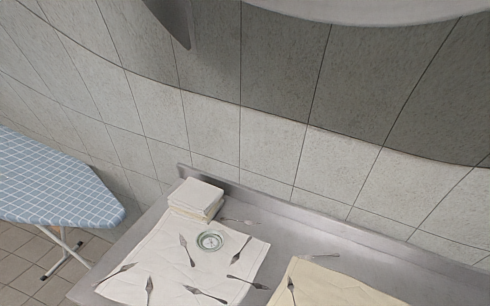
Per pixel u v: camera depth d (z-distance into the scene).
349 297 0.785
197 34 0.646
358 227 0.853
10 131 1.135
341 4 0.316
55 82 0.985
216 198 0.895
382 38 0.523
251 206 0.973
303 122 0.686
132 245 0.858
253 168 0.873
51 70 0.956
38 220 0.908
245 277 0.809
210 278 0.803
